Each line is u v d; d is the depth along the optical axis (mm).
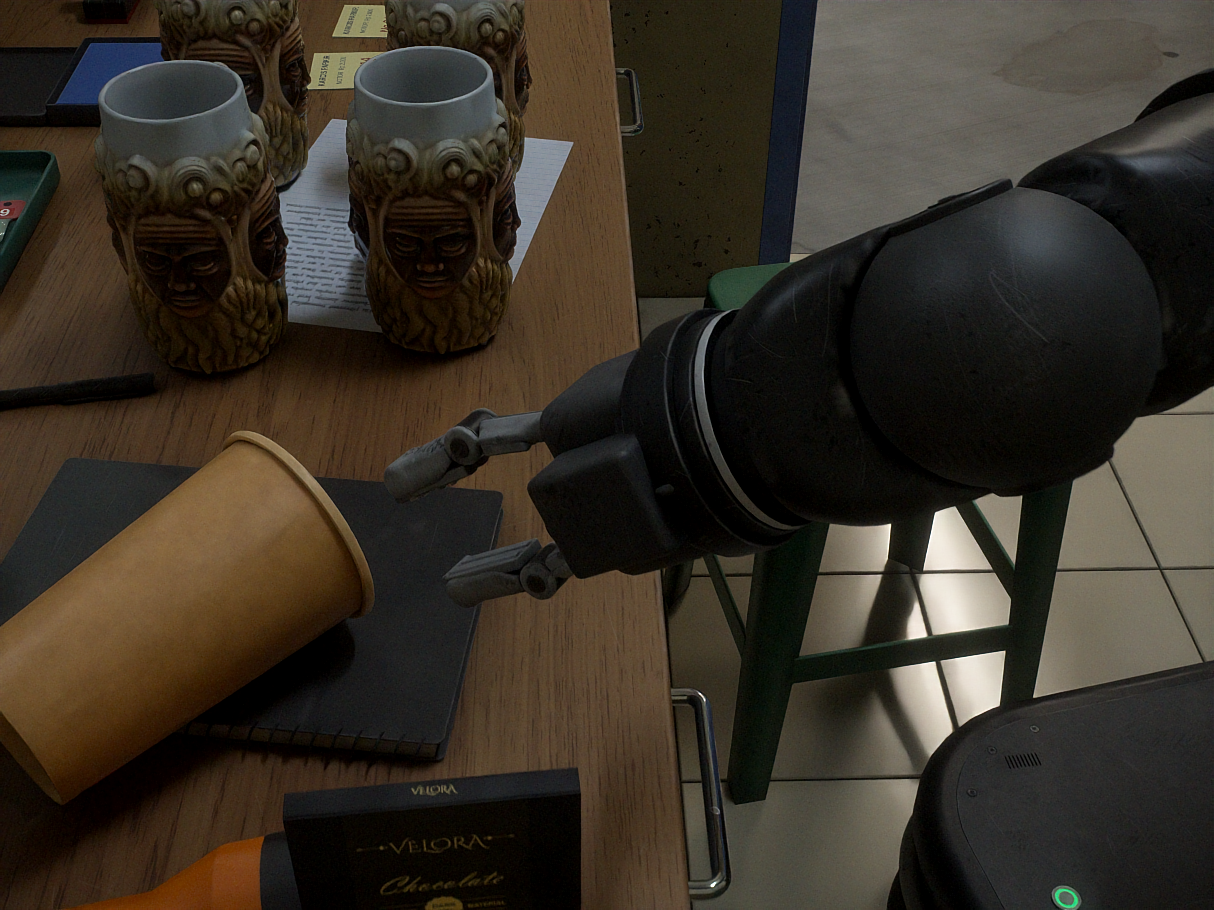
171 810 541
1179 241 349
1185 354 355
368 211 717
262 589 530
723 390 373
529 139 959
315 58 1051
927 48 2874
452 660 585
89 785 515
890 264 341
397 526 646
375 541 639
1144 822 1115
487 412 452
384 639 593
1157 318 335
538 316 798
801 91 1966
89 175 916
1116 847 1097
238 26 823
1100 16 3006
